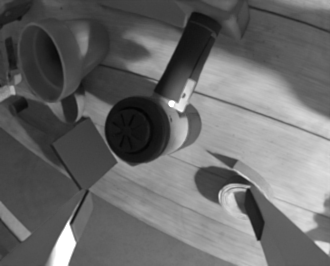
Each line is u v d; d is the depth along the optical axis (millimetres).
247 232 510
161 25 378
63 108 569
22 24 560
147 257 481
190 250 499
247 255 463
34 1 495
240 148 417
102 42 422
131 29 409
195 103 420
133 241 510
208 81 388
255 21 305
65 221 110
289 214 429
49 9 482
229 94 380
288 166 384
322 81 294
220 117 408
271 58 319
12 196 564
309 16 262
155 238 521
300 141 353
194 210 559
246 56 337
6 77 680
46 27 324
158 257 482
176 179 536
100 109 550
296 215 421
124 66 457
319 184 366
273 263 91
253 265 442
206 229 518
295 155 369
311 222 409
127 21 405
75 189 613
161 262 473
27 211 536
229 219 517
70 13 458
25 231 489
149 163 555
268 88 343
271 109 356
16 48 626
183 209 560
